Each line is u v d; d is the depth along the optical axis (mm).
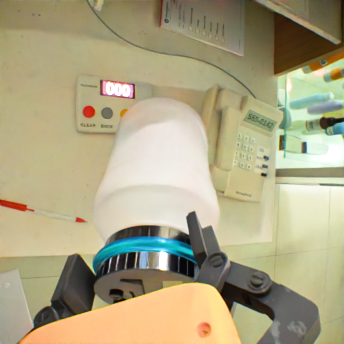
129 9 461
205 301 94
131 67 461
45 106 396
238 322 1522
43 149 394
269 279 112
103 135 436
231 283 118
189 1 511
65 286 150
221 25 546
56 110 403
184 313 92
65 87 410
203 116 506
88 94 397
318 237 1882
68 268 162
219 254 130
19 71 380
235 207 559
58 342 100
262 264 1617
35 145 389
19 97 380
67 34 413
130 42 458
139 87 435
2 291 980
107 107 406
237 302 124
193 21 514
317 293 1871
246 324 1550
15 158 376
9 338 983
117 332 94
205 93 522
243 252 1548
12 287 996
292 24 580
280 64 607
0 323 971
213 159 495
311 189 1852
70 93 413
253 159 541
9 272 993
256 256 1595
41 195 391
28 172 384
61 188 404
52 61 402
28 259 1037
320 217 1896
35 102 390
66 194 408
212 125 496
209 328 86
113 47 447
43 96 395
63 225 404
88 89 397
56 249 398
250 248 1574
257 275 113
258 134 549
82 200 418
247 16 592
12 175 374
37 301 1046
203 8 526
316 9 437
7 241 368
